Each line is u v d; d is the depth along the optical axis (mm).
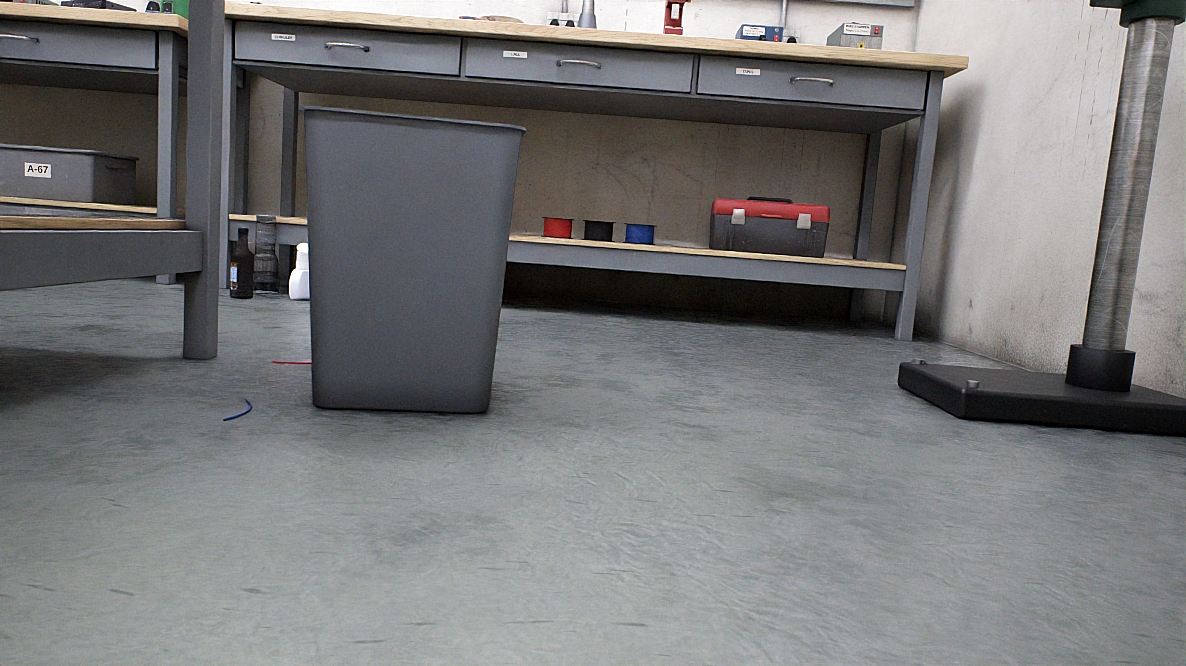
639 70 2628
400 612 599
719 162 3292
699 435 1203
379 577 654
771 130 3275
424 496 851
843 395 1620
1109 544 862
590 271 3352
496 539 750
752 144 3282
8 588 590
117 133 3317
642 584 677
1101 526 920
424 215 1161
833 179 3293
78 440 953
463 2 3236
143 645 529
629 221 3326
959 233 2693
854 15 3218
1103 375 1561
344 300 1166
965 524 892
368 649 545
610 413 1304
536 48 2625
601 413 1299
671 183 3305
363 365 1186
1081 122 2043
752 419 1338
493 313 1208
